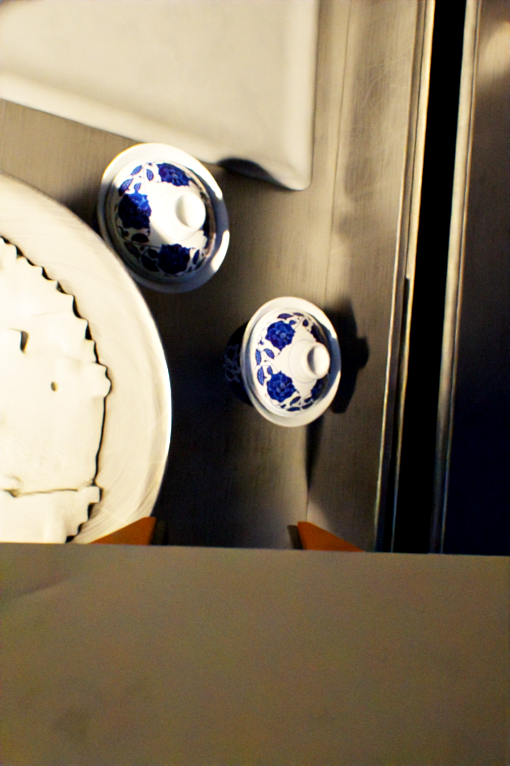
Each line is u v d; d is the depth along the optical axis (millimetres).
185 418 530
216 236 471
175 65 515
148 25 501
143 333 397
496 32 623
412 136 567
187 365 531
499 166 625
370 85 606
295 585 57
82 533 405
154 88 504
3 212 369
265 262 579
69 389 409
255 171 556
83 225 365
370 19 616
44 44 454
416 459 560
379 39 603
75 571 57
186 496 530
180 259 442
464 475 590
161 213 427
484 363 609
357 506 557
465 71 601
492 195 618
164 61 509
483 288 609
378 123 591
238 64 551
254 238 572
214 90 536
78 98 464
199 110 528
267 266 581
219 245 475
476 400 601
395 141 572
